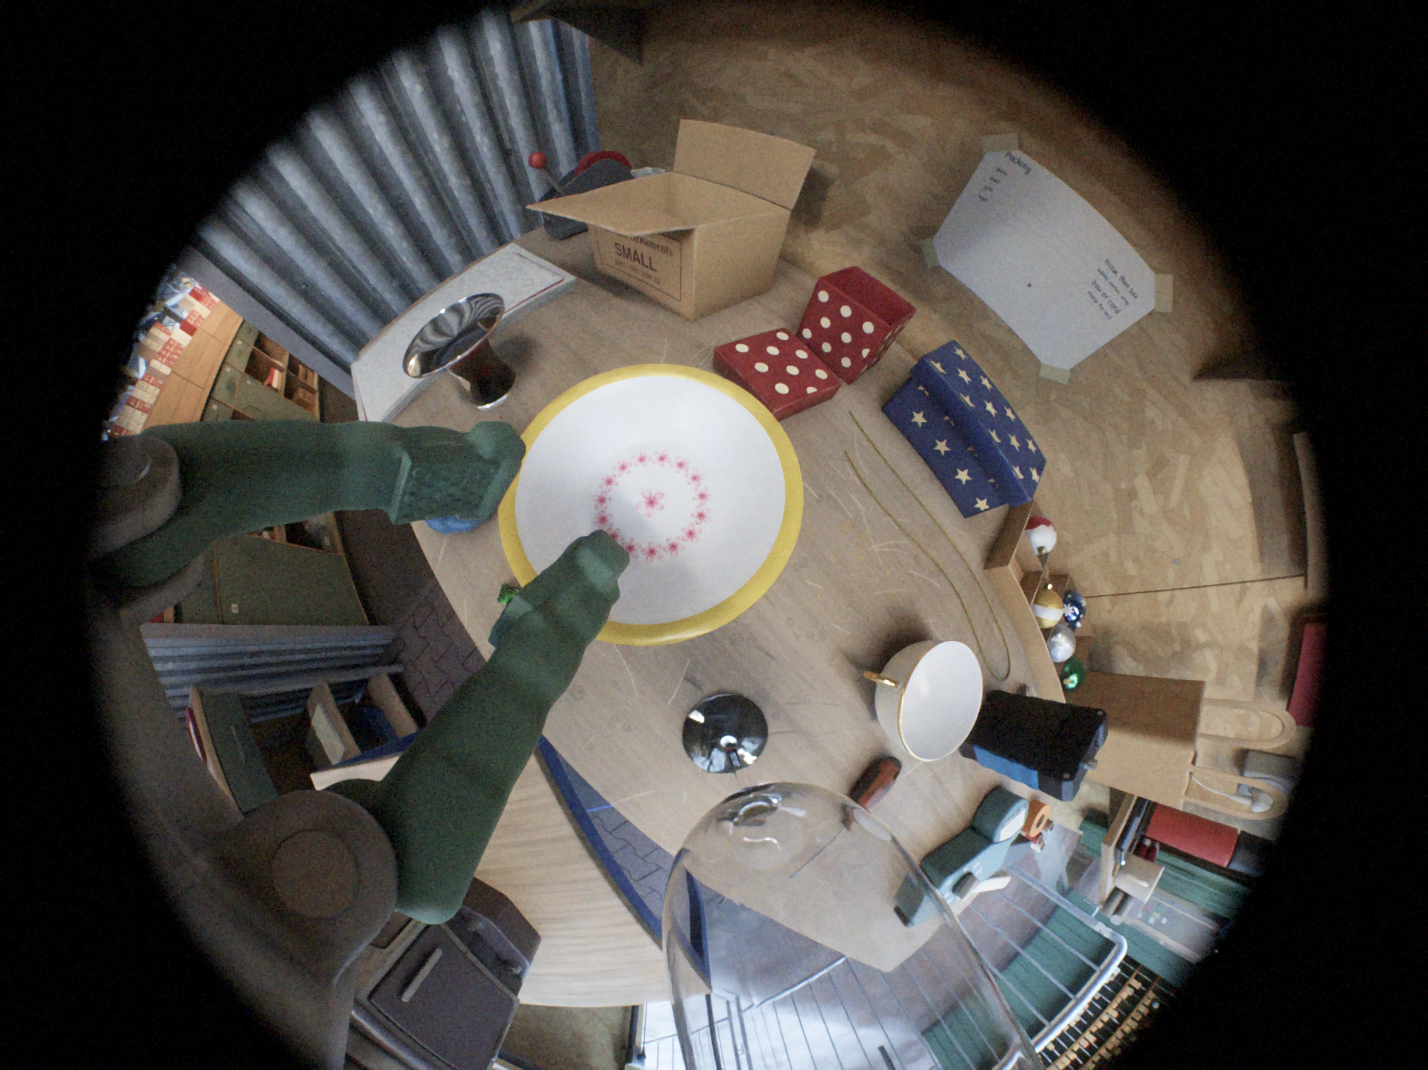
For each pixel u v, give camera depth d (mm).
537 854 226
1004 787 226
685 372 190
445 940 122
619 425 211
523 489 179
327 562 778
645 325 246
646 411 209
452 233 216
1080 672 195
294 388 751
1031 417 199
